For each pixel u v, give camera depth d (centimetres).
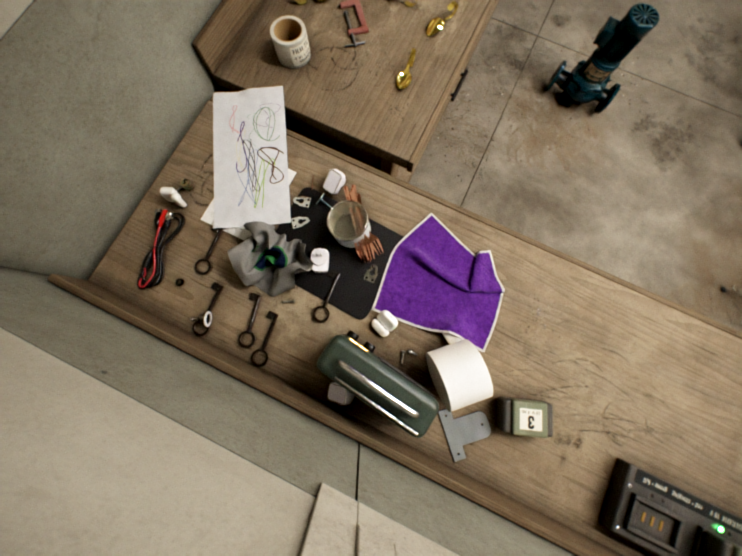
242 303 75.5
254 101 86.4
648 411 72.0
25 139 57.2
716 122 187.5
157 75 74.7
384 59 89.3
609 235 173.0
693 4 204.1
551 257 78.7
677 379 73.4
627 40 145.4
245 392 59.3
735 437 71.2
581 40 197.6
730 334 75.7
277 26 82.8
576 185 178.5
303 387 72.0
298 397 65.0
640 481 65.5
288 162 82.8
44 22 52.7
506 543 49.6
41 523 20.0
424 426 56.5
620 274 168.8
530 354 74.1
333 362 58.2
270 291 74.4
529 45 196.4
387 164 92.6
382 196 81.3
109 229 81.0
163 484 28.0
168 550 22.3
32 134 57.8
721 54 196.9
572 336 75.0
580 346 74.6
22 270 66.5
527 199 176.5
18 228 62.3
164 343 64.4
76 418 30.8
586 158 181.8
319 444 52.4
